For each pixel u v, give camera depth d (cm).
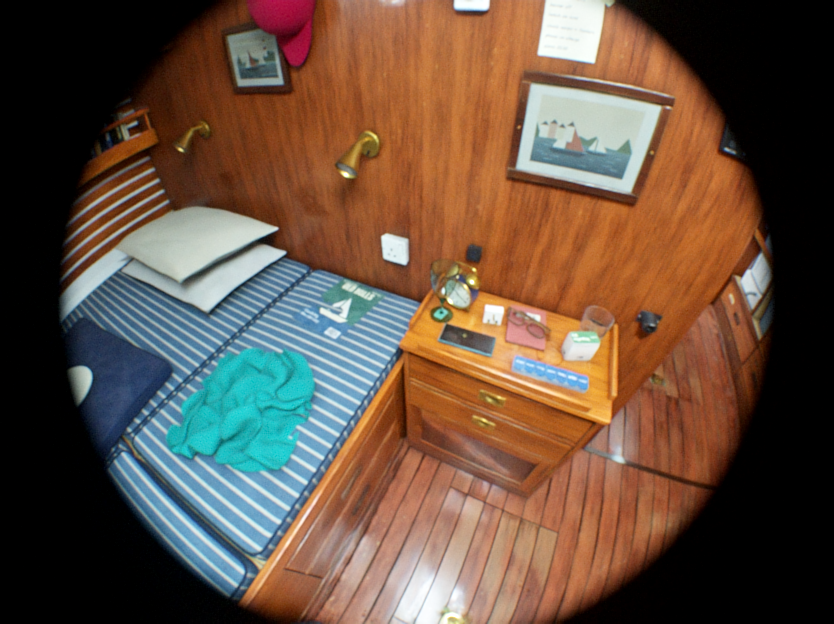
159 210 154.1
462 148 75.7
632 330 85.0
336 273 130.0
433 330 88.0
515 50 57.7
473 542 105.6
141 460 75.0
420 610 89.3
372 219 102.9
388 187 92.4
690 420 136.8
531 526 108.8
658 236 67.1
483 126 70.3
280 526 62.6
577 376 73.5
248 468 70.6
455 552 103.2
